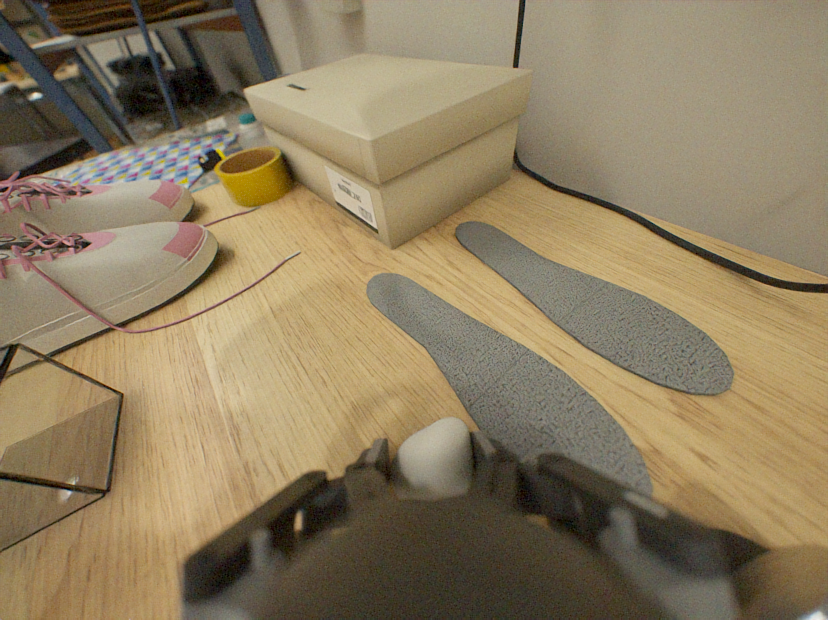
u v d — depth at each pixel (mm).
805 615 85
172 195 376
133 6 646
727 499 145
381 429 187
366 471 123
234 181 379
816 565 95
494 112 282
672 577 67
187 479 182
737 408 170
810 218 226
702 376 181
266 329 255
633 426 171
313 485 114
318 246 326
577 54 286
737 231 263
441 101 256
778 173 227
